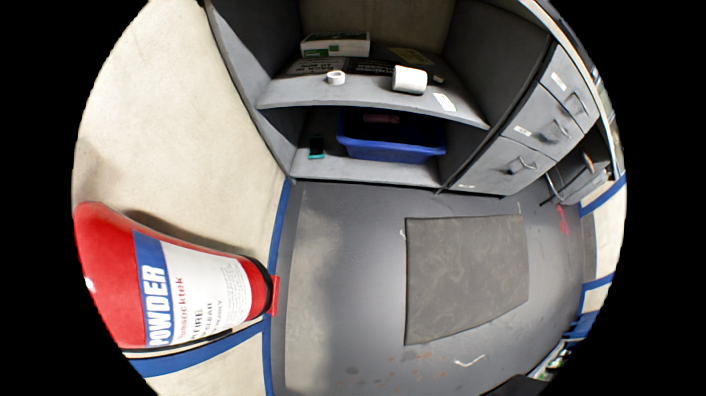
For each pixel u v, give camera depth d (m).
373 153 0.705
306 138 0.837
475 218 0.747
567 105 0.135
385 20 0.498
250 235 0.492
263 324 0.495
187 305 0.092
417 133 0.847
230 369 0.226
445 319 0.552
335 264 0.685
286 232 0.741
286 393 0.380
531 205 0.774
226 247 0.367
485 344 0.452
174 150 0.193
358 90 0.408
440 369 0.433
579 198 0.511
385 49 0.570
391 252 0.704
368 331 0.560
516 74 0.213
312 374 0.456
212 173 0.312
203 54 0.180
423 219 0.753
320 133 0.849
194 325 0.091
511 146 0.379
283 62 0.495
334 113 0.915
